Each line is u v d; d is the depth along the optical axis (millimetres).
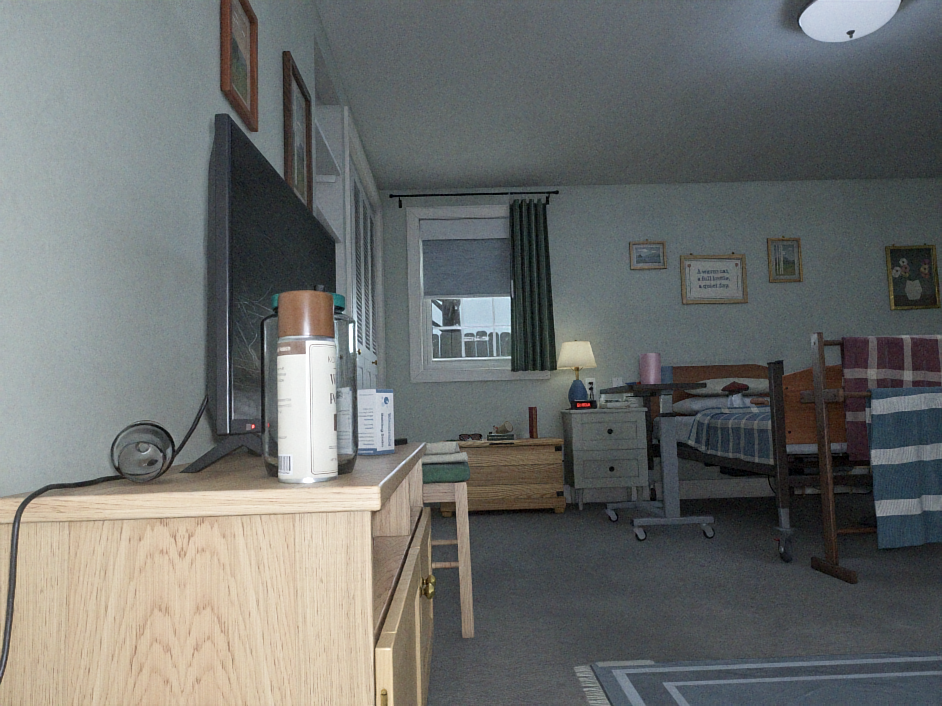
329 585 764
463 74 3514
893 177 5348
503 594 2601
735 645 1969
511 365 5103
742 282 5273
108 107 1090
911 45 3366
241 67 1779
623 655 1917
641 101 3887
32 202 884
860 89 3823
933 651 1857
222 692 753
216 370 968
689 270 5269
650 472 5054
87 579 758
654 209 5306
